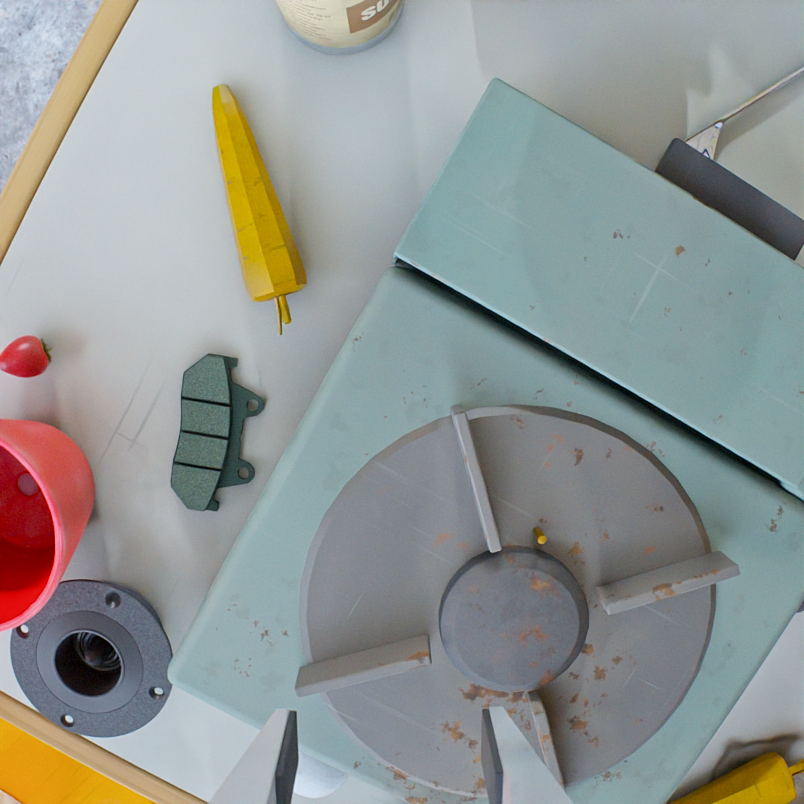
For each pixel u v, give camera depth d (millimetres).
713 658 421
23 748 715
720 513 410
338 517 406
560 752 424
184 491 475
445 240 373
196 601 495
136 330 473
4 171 1282
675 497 406
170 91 455
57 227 465
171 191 463
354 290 471
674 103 458
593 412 403
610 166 369
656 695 420
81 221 465
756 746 512
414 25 452
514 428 401
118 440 482
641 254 375
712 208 373
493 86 364
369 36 426
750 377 383
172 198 463
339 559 409
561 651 401
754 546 413
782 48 454
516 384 400
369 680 393
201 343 475
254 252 439
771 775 486
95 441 482
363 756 426
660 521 408
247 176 439
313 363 477
